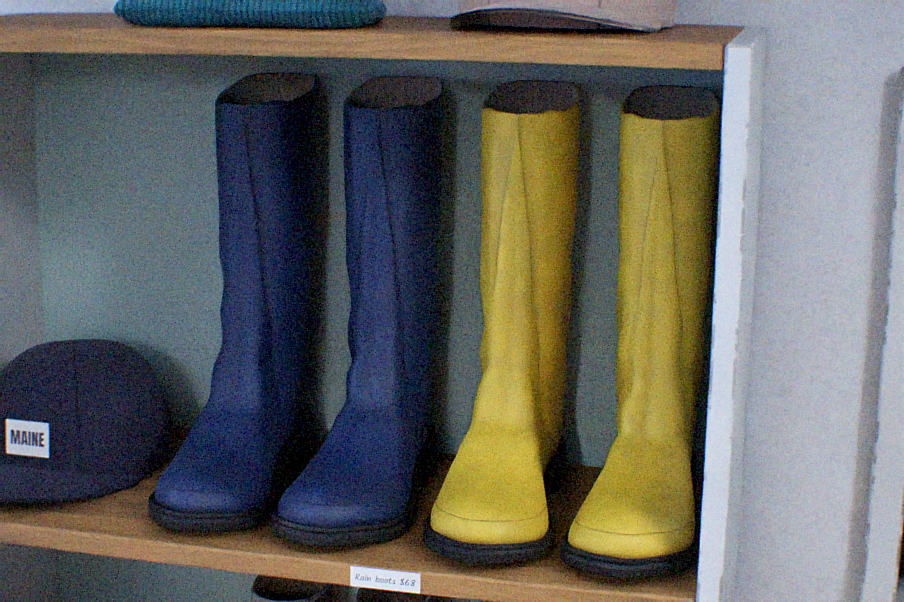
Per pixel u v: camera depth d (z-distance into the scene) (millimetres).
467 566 1256
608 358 1480
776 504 1497
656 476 1286
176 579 1648
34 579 1627
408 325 1395
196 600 1648
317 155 1503
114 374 1436
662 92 1402
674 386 1325
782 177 1426
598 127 1432
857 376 1450
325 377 1553
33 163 1571
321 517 1261
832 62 1391
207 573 1637
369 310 1378
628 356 1340
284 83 1486
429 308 1427
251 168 1385
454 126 1464
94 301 1596
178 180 1543
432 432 1485
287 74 1483
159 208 1555
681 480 1290
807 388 1465
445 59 1145
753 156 1221
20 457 1399
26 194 1561
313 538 1260
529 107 1434
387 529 1293
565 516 1370
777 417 1478
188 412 1599
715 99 1358
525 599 1227
